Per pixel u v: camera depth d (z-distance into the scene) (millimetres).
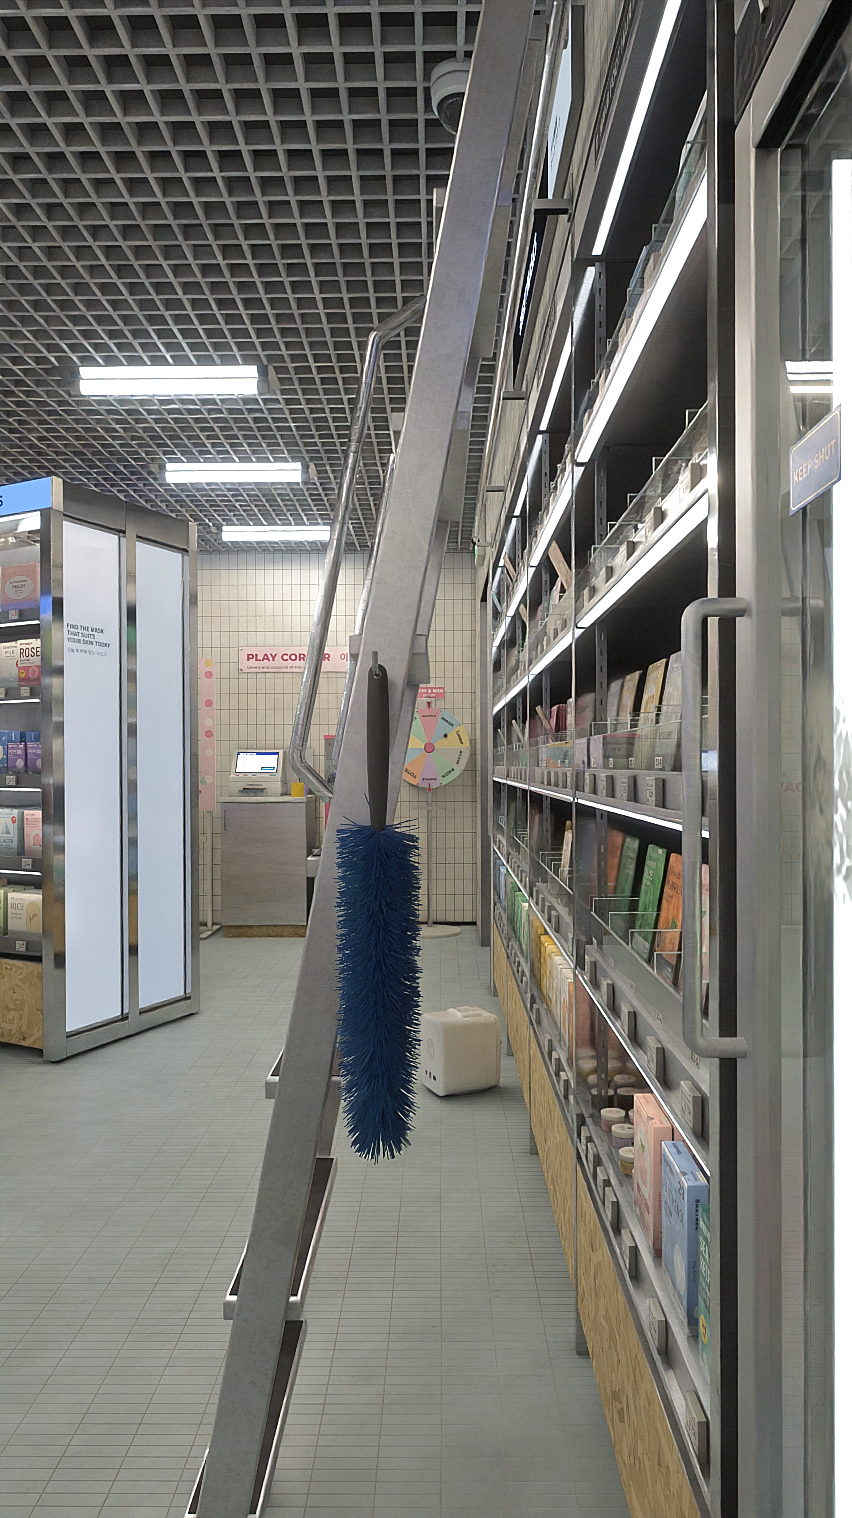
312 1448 1517
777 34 694
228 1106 3038
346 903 960
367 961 943
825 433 636
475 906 6417
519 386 2810
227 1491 1012
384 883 943
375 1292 1964
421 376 1004
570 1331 1827
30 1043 3522
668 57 1245
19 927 3584
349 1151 2681
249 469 4603
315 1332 1827
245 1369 1011
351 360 3402
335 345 3303
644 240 1676
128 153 2296
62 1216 2301
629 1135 1600
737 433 787
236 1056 3558
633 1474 1243
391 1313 1889
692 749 768
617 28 1302
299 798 5954
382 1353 1761
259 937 6009
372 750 955
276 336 3205
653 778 1128
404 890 933
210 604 6423
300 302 3004
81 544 3630
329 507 5308
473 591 6406
